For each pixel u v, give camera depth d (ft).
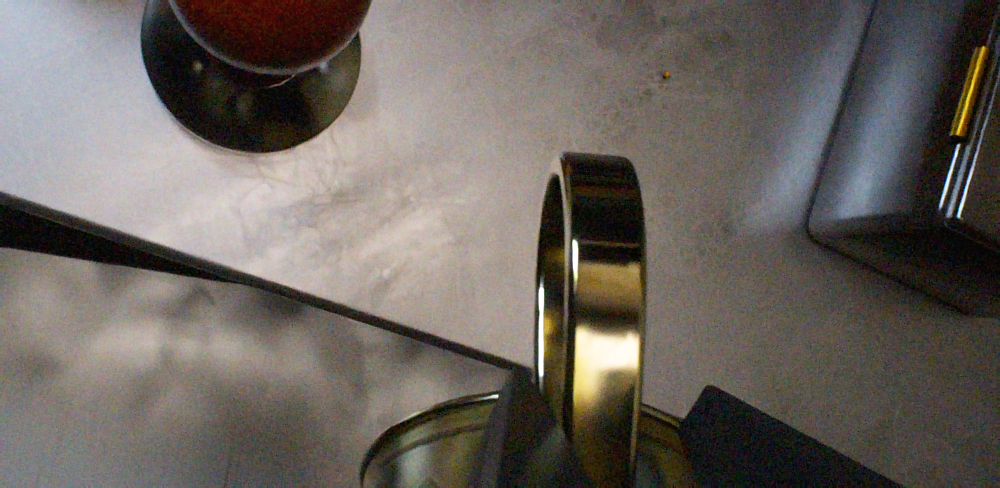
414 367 1.458
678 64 0.990
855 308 1.059
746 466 0.416
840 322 1.052
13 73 0.778
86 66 0.796
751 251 1.015
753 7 1.023
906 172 0.907
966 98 0.854
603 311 0.370
